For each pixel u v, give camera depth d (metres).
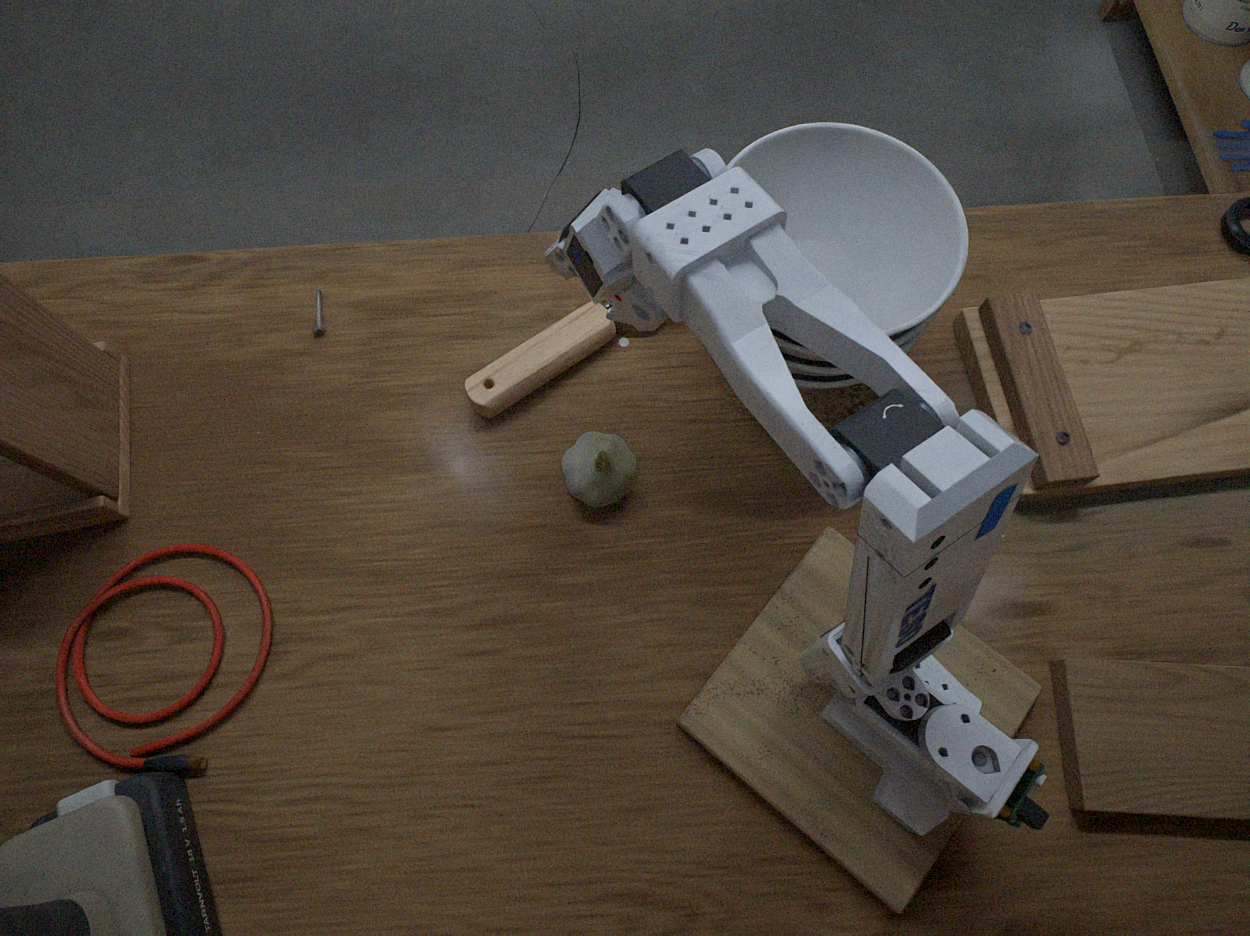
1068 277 0.583
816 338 0.298
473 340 0.563
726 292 0.291
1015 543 0.514
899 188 0.482
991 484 0.244
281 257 0.587
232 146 1.742
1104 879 0.447
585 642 0.491
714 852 0.451
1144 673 0.468
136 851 0.397
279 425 0.541
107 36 1.851
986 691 0.465
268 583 0.503
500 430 0.540
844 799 0.445
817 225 0.508
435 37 1.853
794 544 0.513
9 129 1.756
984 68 1.826
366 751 0.469
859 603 0.305
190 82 1.804
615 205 0.310
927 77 1.816
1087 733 0.456
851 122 1.771
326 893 0.443
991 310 0.533
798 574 0.488
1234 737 0.456
